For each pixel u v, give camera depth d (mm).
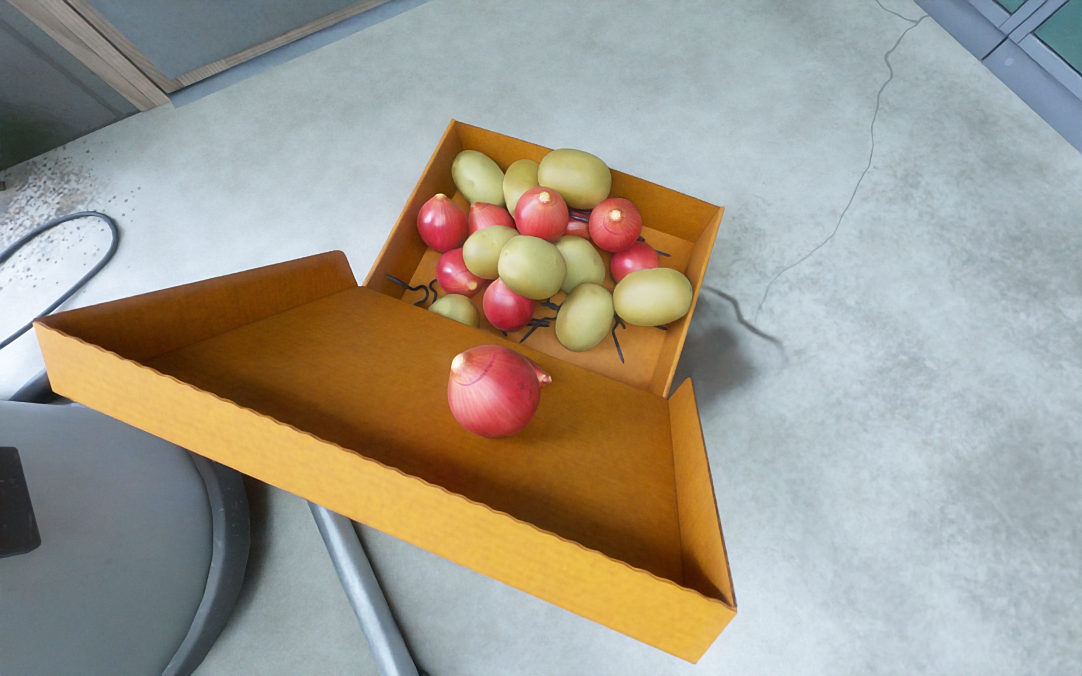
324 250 619
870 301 605
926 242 631
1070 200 653
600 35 733
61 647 296
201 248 618
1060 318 601
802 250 626
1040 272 620
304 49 717
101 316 254
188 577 399
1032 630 496
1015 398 570
